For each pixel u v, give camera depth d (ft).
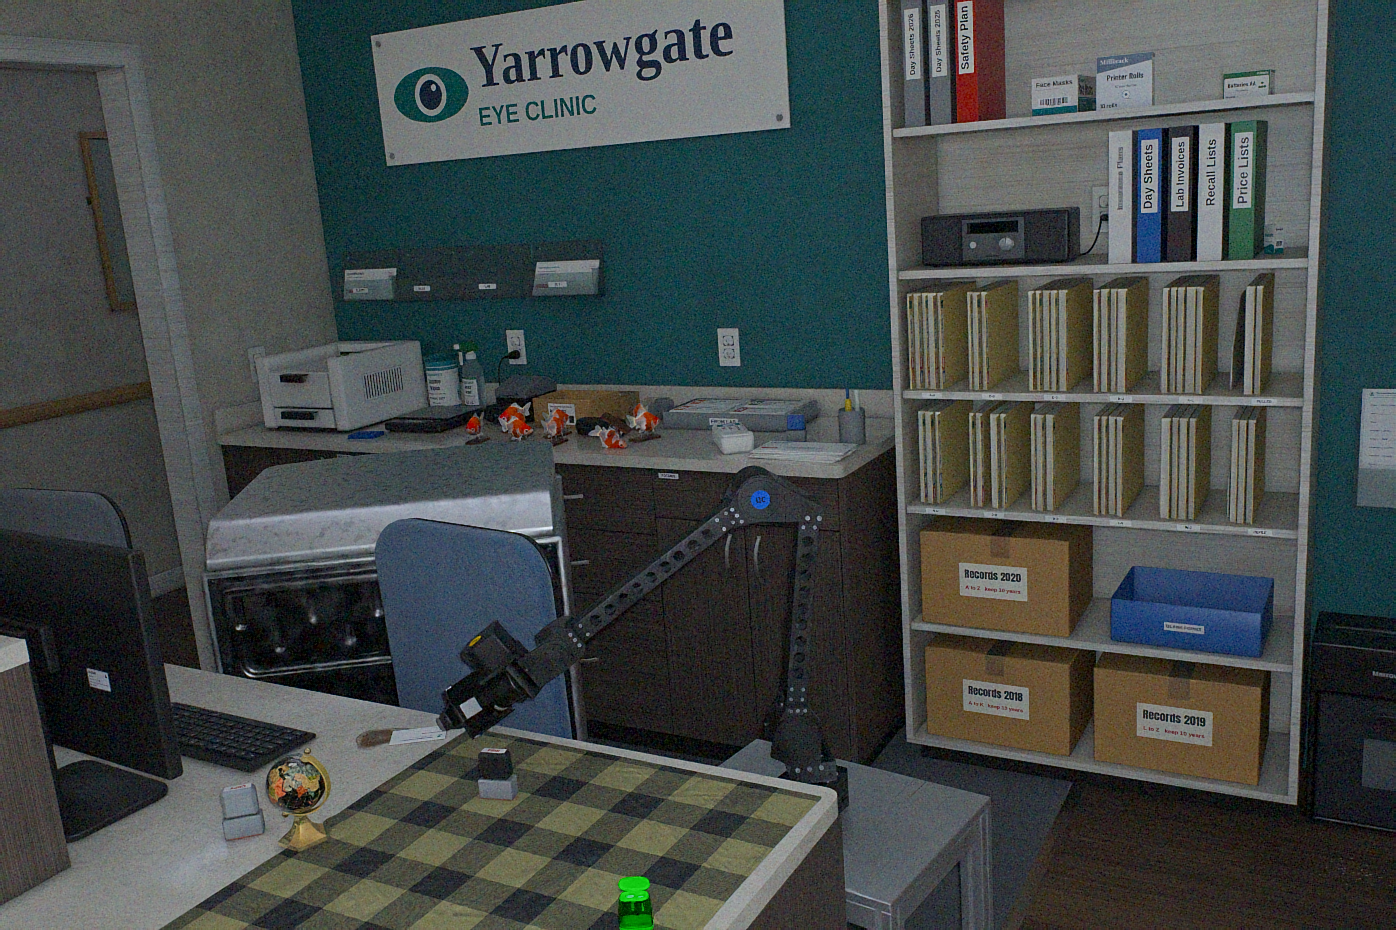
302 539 8.379
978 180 10.535
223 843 5.605
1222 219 8.738
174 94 12.541
